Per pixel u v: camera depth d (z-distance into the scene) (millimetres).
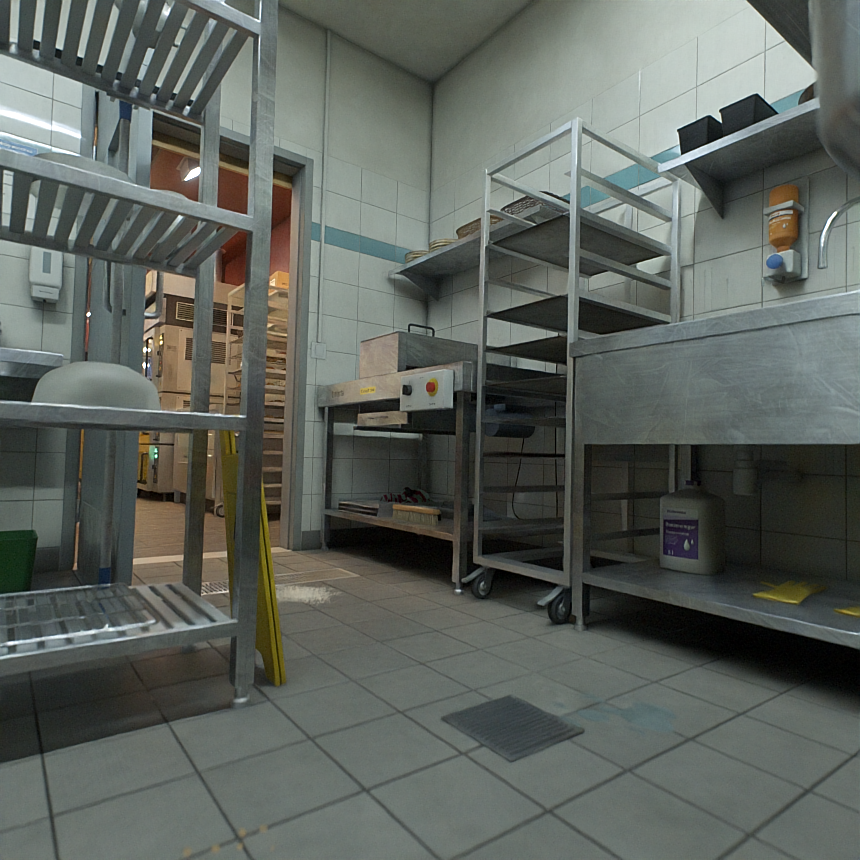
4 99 2390
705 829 845
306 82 3197
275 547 3198
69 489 2496
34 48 1398
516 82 3109
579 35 2777
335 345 3273
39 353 2143
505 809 877
